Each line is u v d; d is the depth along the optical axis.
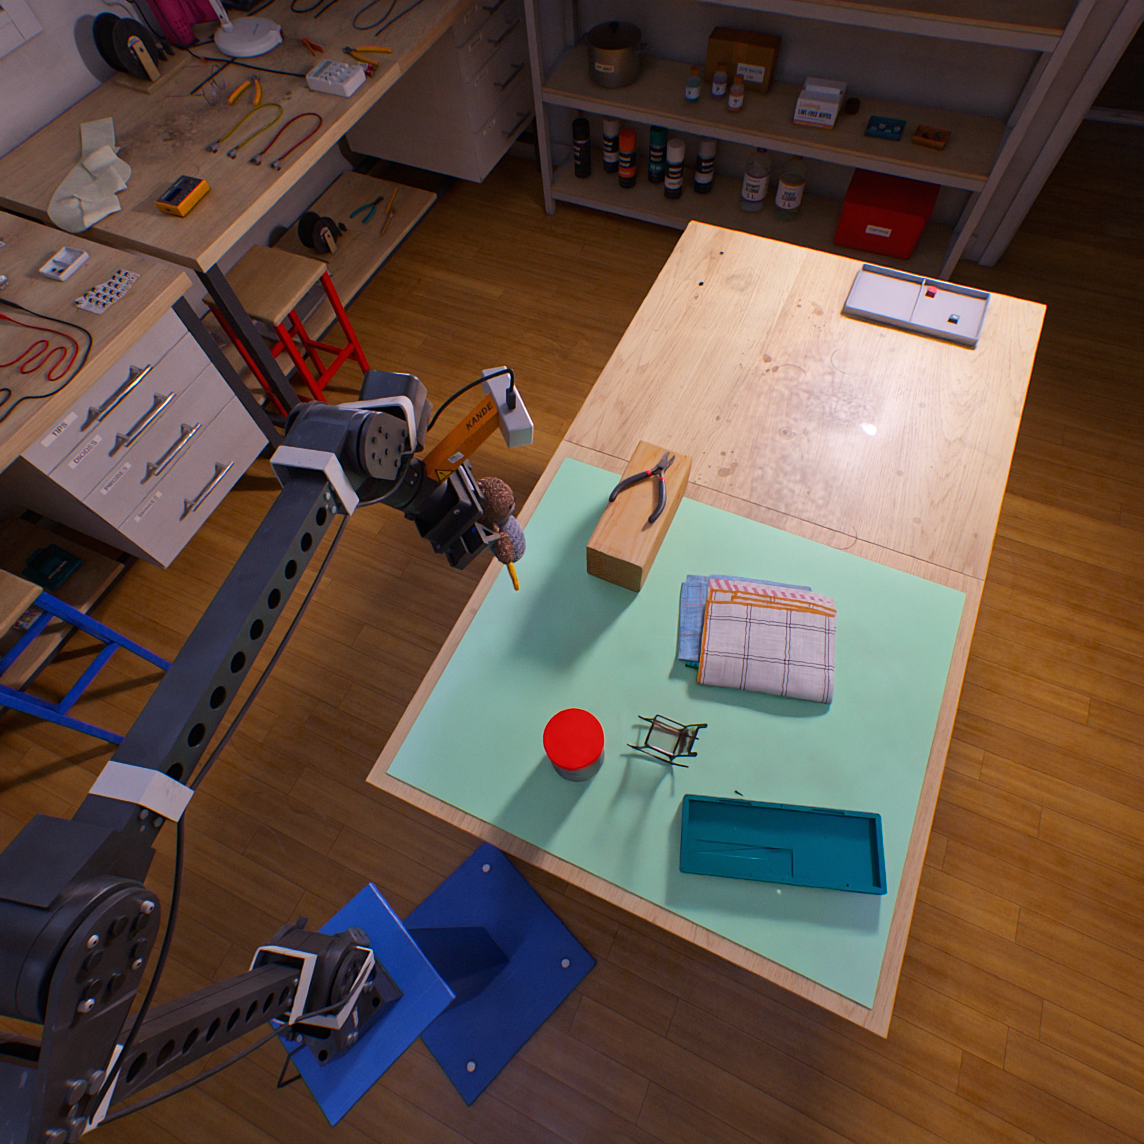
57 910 0.349
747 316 1.293
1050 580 1.951
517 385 2.374
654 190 2.650
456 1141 1.424
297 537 0.515
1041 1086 1.430
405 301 2.595
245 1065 1.500
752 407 1.191
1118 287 2.466
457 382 2.393
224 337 2.321
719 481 1.123
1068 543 2.002
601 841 0.875
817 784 0.896
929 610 1.002
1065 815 1.664
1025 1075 1.439
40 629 1.740
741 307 1.305
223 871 1.684
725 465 1.137
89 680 1.667
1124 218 2.629
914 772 0.898
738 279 1.341
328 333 2.534
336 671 1.915
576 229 2.745
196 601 2.036
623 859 0.864
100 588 1.890
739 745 0.924
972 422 1.157
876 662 0.969
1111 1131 1.397
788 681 0.939
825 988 0.792
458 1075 1.464
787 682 0.939
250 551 0.504
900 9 1.806
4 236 1.592
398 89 2.352
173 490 1.731
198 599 2.039
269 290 1.859
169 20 1.889
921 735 0.919
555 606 1.030
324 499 0.544
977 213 2.126
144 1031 0.449
